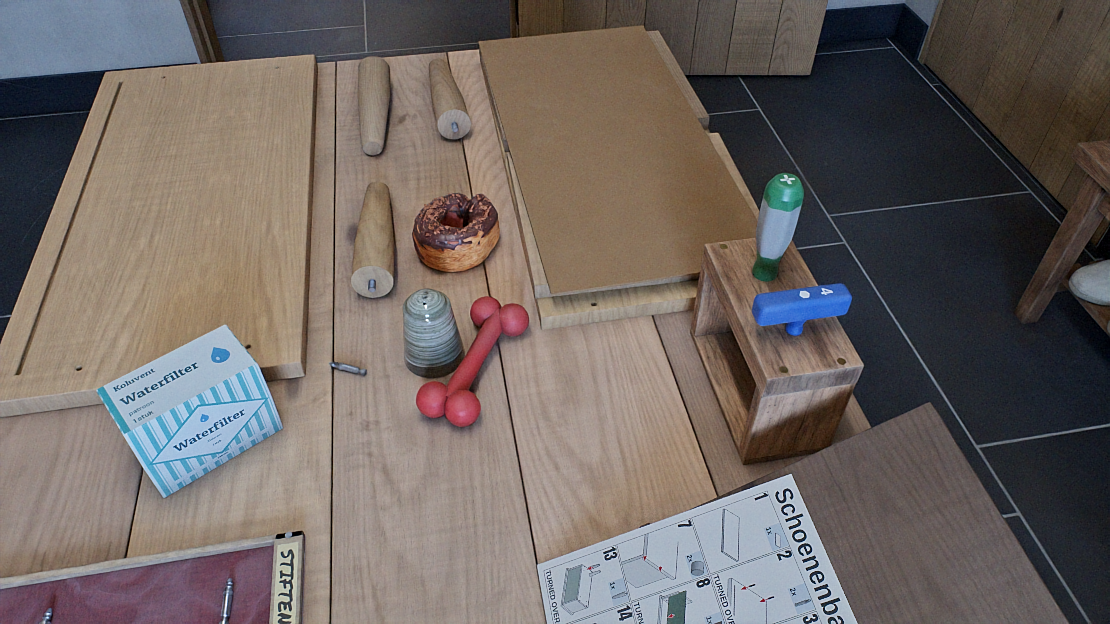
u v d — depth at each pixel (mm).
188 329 794
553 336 821
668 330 828
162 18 2405
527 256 863
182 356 681
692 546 616
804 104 2599
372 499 691
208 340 693
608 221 886
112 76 1117
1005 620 504
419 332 746
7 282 2011
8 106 2492
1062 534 1559
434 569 648
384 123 1046
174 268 854
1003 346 1891
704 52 2642
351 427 742
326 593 633
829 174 2344
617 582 619
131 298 823
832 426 699
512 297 859
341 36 2881
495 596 633
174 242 882
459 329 827
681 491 699
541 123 1016
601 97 1058
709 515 626
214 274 848
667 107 1043
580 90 1070
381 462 717
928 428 592
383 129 1038
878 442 605
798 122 2527
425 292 753
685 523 629
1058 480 1642
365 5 3046
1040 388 1806
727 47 2631
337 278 877
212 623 612
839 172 2351
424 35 2891
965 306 1980
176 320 802
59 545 660
